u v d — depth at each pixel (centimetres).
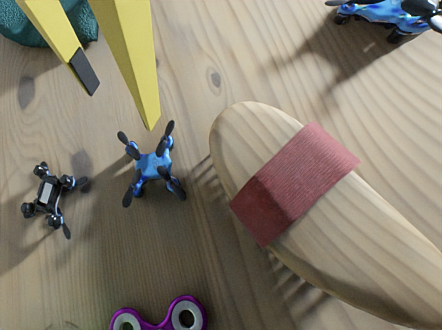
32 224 28.8
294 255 16.8
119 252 24.7
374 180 19.6
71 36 15.4
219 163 20.4
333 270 16.0
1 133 34.3
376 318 18.0
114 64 31.2
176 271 22.5
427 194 19.0
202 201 23.5
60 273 26.1
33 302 26.1
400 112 20.5
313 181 15.6
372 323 18.0
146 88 12.7
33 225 28.7
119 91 29.9
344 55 22.7
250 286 20.3
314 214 17.1
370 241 16.0
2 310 27.0
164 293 22.3
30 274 27.1
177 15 30.1
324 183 15.4
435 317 15.2
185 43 28.7
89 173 28.1
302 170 16.0
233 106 21.3
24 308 26.2
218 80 26.2
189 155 25.0
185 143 25.5
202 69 27.1
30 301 26.3
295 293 19.2
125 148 25.9
